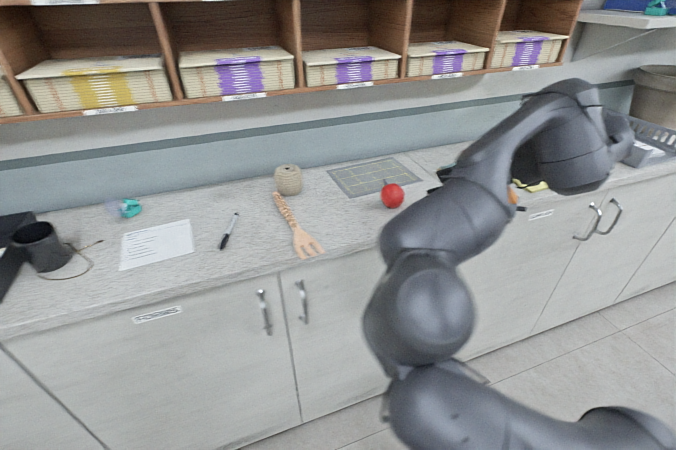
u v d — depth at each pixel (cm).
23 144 78.3
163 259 72.8
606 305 162.8
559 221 105.3
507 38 84.9
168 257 73.4
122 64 61.8
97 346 70.2
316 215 86.0
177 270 70.2
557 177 53.8
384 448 122.8
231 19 77.4
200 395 91.7
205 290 71.8
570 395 138.0
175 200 92.1
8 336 60.2
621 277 149.3
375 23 84.9
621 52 126.5
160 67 61.9
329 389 114.6
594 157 50.6
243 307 78.6
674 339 158.9
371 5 84.9
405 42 74.4
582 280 136.6
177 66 70.0
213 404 96.1
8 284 66.1
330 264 80.6
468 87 111.7
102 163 86.3
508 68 87.4
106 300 63.7
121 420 86.1
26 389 70.1
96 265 71.5
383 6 79.6
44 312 61.5
